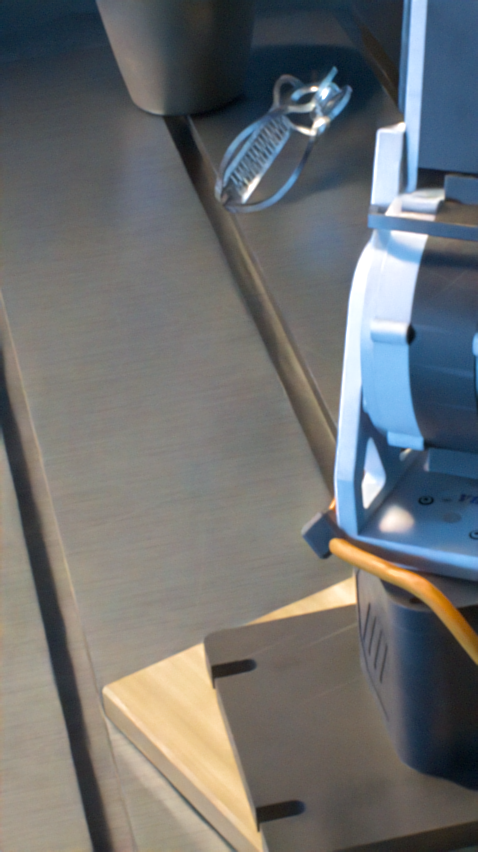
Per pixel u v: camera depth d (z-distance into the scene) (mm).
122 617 909
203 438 1021
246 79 1374
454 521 771
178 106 1328
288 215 1208
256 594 914
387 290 734
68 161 1296
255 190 1239
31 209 1246
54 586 978
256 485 983
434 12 742
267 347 1140
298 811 769
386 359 736
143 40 1307
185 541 952
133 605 916
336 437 1021
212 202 1290
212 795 790
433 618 746
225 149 1289
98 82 1393
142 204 1237
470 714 763
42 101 1376
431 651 751
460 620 741
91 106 1361
